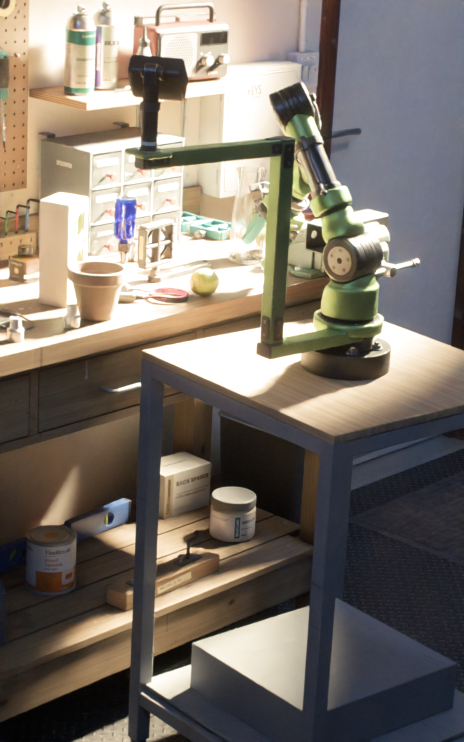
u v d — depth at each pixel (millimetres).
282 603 4505
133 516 4367
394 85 5083
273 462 4497
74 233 3613
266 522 4375
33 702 3689
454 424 3346
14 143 3958
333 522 3210
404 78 5108
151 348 3668
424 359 3590
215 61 4182
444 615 4489
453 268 5514
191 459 4436
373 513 5061
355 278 3418
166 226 3858
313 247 3890
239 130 4390
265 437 4496
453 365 3563
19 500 4276
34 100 4003
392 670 3654
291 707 3502
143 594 3687
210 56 4146
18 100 3936
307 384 3407
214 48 4170
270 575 4158
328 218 3430
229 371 3456
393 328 3779
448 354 3629
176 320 3651
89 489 4440
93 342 3496
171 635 3954
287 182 3235
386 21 4988
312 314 4018
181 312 3656
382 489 5253
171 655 4213
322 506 3205
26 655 3670
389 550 4845
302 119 3459
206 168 4411
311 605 3273
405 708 3633
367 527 4977
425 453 5536
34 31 3954
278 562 4163
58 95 3923
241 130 4395
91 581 4012
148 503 3628
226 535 4243
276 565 4160
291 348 3348
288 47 4564
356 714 3543
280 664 3653
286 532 4324
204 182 4425
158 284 3838
